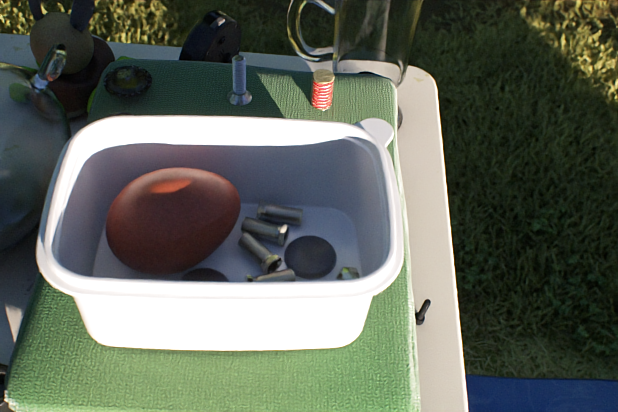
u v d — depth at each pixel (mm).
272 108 559
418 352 544
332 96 561
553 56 1974
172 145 454
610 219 1657
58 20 621
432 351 545
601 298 1483
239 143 456
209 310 392
